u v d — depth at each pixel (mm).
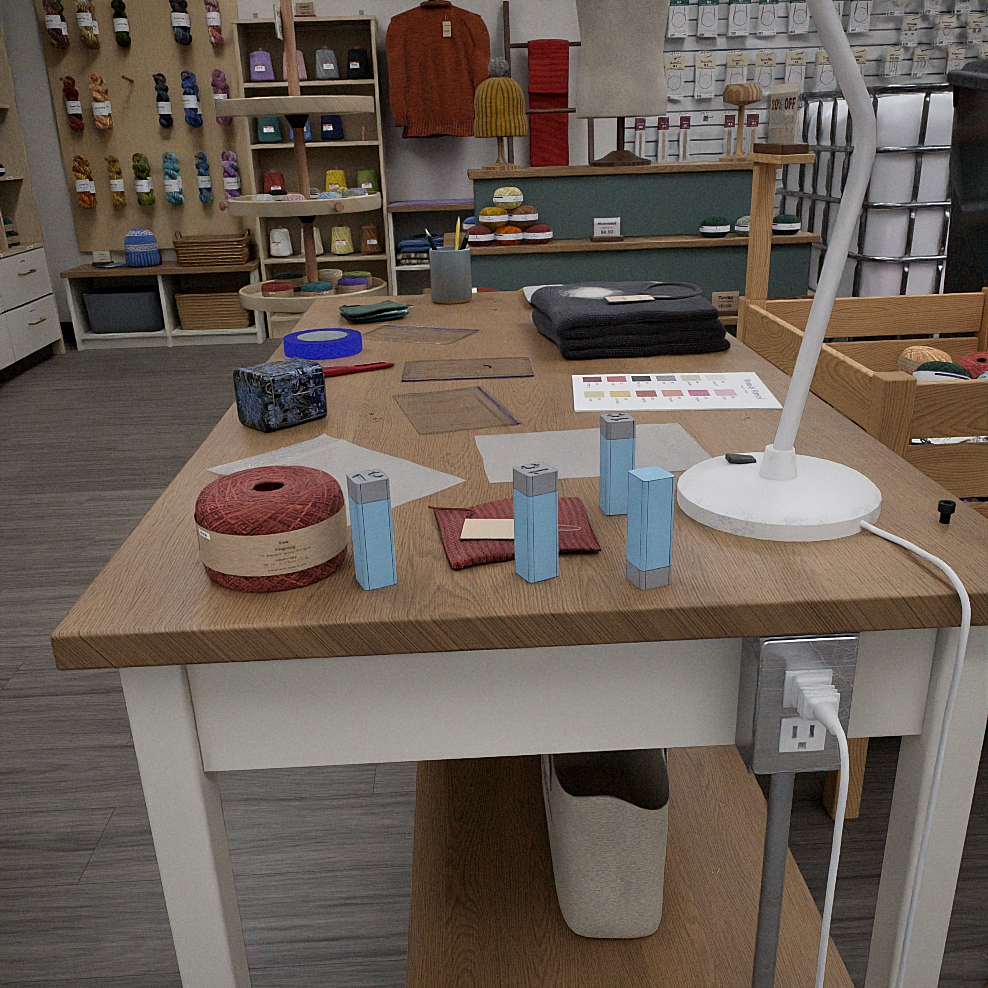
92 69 5057
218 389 4351
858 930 1338
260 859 1506
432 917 1126
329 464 960
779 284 3328
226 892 791
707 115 5278
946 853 785
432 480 906
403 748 739
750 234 1869
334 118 5060
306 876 1469
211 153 5233
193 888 765
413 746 739
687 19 5032
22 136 4811
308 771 1712
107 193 5285
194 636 649
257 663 706
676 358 1347
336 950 1334
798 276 3320
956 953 1296
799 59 5145
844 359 1437
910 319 1943
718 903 1132
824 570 699
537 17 5084
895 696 741
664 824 1030
